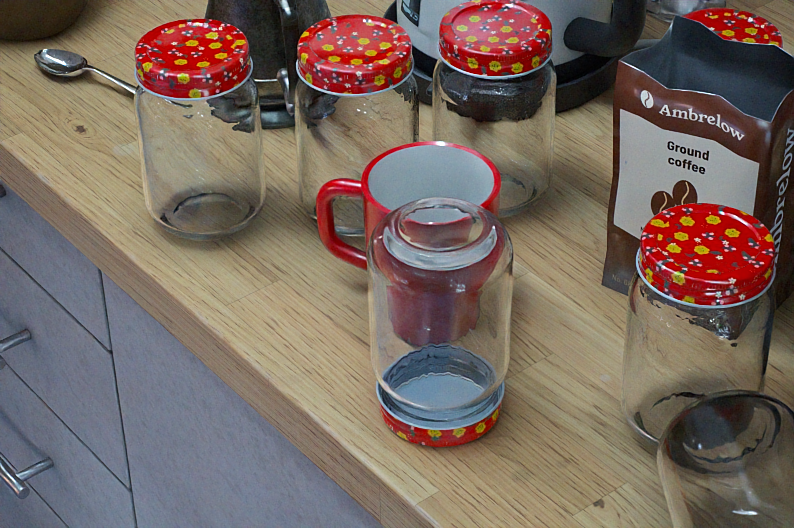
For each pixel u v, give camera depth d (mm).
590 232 1200
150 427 1396
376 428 1056
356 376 1092
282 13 1210
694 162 1062
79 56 1365
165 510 1442
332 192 1110
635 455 1035
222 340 1124
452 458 1036
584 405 1069
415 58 1328
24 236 1451
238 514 1324
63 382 1515
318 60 1124
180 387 1316
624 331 1121
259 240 1199
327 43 1144
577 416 1061
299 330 1126
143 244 1197
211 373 1261
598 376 1089
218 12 1269
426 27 1304
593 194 1234
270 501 1267
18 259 1483
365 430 1055
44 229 1409
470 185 1119
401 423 1041
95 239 1224
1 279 1537
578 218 1213
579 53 1309
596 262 1175
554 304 1142
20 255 1476
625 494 1011
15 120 1315
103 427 1480
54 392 1543
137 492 1477
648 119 1065
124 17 1428
